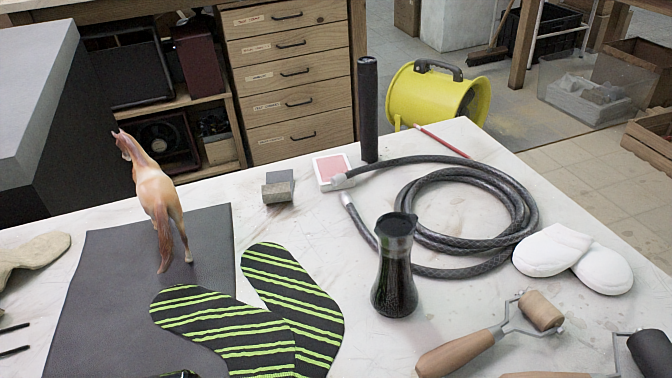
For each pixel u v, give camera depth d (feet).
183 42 5.985
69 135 3.701
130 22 5.958
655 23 11.868
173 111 6.650
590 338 1.686
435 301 1.870
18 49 4.177
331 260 2.097
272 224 2.329
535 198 2.350
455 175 2.489
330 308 1.868
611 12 9.279
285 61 6.549
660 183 6.617
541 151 7.496
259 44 6.280
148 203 1.927
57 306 1.989
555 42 10.154
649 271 1.918
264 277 2.030
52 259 2.206
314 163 2.660
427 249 2.111
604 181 6.750
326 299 1.907
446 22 10.756
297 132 7.304
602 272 1.822
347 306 1.880
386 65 10.861
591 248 1.964
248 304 1.924
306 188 2.557
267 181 2.584
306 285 1.976
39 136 3.053
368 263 2.066
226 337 1.783
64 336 1.854
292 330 1.795
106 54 5.844
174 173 7.156
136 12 5.540
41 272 2.165
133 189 5.631
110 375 1.697
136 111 6.311
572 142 7.646
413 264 1.984
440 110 6.868
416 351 1.692
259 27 6.147
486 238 2.142
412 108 7.202
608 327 1.717
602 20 10.061
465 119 3.059
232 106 6.735
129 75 6.086
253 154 7.261
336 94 7.146
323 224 2.302
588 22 9.953
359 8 6.433
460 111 7.104
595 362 1.609
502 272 1.969
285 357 1.693
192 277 2.068
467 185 2.477
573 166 7.102
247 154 8.058
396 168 2.654
